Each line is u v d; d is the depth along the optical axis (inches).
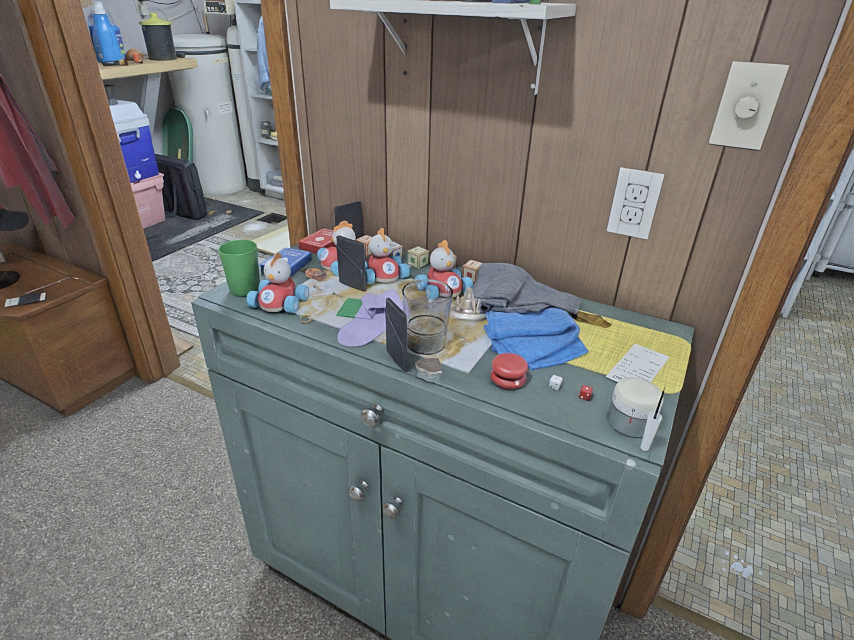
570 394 31.18
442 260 39.48
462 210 42.65
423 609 43.93
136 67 120.39
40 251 81.95
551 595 34.98
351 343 35.01
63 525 61.48
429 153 41.88
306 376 36.76
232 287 39.71
